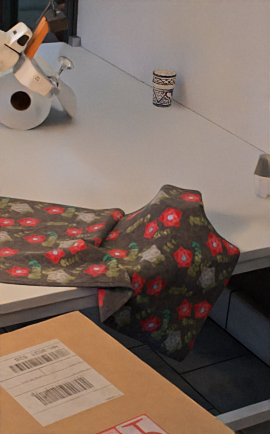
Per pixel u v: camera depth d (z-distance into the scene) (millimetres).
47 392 1703
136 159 2815
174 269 2225
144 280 2187
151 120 3135
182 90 3290
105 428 1624
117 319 2201
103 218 2391
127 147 2897
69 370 1769
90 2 3751
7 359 1785
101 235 2288
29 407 1659
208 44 3117
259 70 2911
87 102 3248
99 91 3367
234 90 3035
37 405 1666
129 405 1687
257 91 2935
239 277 3355
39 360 1791
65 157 2785
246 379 3153
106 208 2489
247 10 2916
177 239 2246
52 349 1827
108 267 2157
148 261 2202
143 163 2791
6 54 2358
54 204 2476
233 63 3018
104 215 2414
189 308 2302
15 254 2202
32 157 2765
